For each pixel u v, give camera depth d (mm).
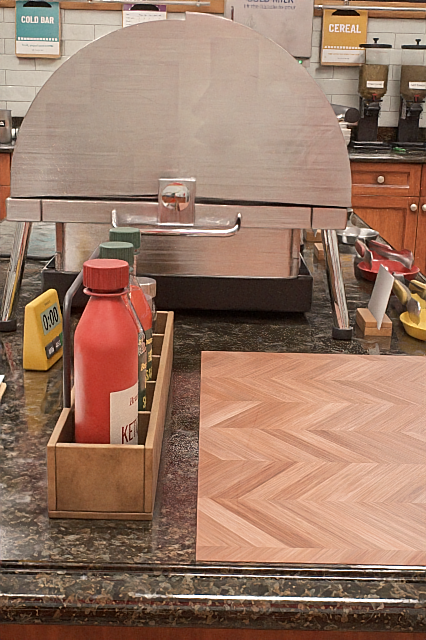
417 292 1294
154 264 1143
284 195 1074
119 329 633
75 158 1073
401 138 4669
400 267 1519
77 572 585
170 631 604
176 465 740
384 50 4650
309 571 587
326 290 1384
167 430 813
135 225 1130
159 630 604
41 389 911
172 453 763
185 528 636
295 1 4100
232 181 1070
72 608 566
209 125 1054
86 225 1130
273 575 587
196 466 739
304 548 612
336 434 813
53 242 1723
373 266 1526
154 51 1042
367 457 765
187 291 1202
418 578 588
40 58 4655
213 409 867
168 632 605
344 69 4674
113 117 1061
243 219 1087
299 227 1090
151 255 1140
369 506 676
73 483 638
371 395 918
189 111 1049
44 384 926
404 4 4582
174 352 1047
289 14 4114
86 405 641
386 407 885
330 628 571
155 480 681
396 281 1308
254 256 1141
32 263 1524
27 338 959
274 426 828
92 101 1056
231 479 715
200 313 1226
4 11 4597
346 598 572
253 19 4119
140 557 596
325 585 580
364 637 606
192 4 4535
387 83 4692
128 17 4581
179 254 1140
